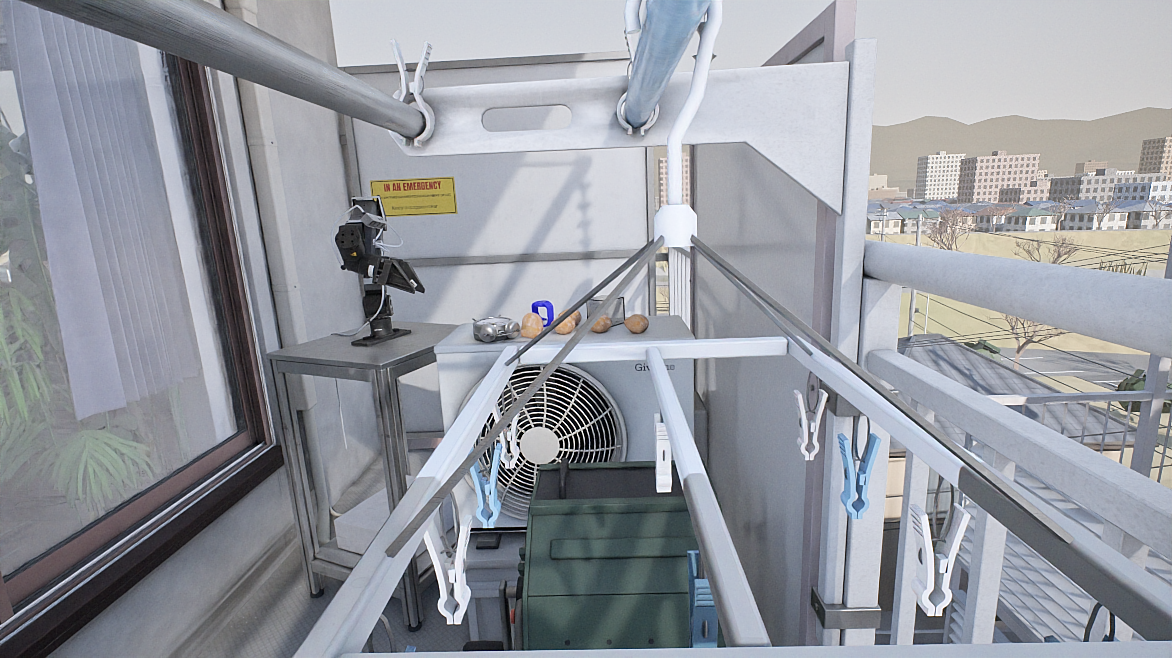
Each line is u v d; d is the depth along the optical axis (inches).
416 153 24.31
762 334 39.09
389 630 8.14
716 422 57.57
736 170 44.87
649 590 31.85
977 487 9.82
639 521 34.53
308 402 82.53
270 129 75.58
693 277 68.45
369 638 8.16
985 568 18.18
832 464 26.72
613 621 31.66
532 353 20.09
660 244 11.80
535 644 31.71
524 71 98.05
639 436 57.62
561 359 10.22
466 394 57.15
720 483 56.66
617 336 56.65
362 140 101.35
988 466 10.08
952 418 19.07
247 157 74.55
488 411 15.03
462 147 24.21
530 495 66.50
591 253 104.02
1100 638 13.75
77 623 46.11
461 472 9.00
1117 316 12.45
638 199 102.27
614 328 60.37
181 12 9.88
